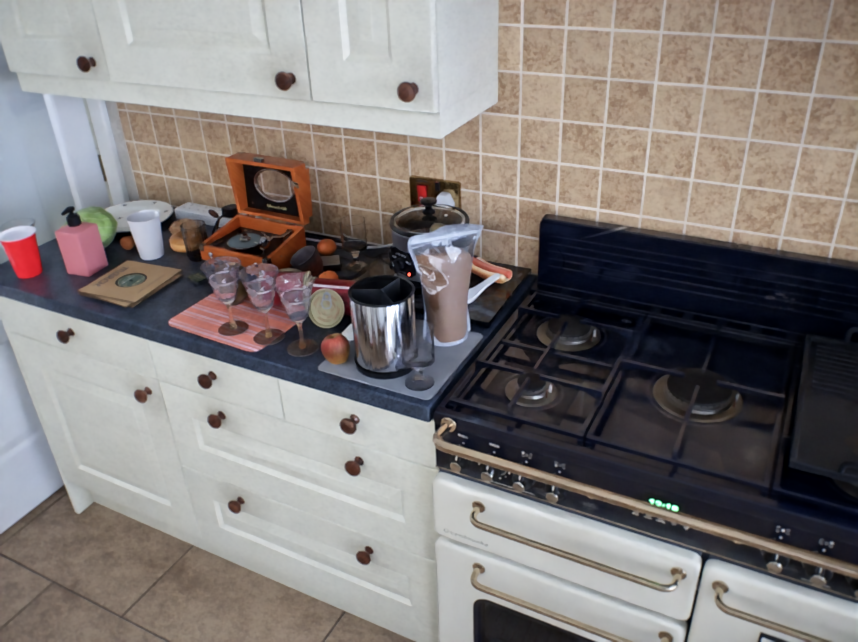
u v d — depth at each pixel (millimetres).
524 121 1738
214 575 2278
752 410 1440
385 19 1437
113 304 1874
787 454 1330
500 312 1747
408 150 1923
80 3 1770
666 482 1280
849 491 1242
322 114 1625
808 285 1575
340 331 1719
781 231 1588
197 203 2375
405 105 1498
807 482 1268
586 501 1389
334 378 1559
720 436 1379
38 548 2397
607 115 1642
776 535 1230
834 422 1308
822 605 1220
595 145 1687
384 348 1506
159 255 2095
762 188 1566
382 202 2038
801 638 1203
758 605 1280
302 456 1791
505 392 1521
